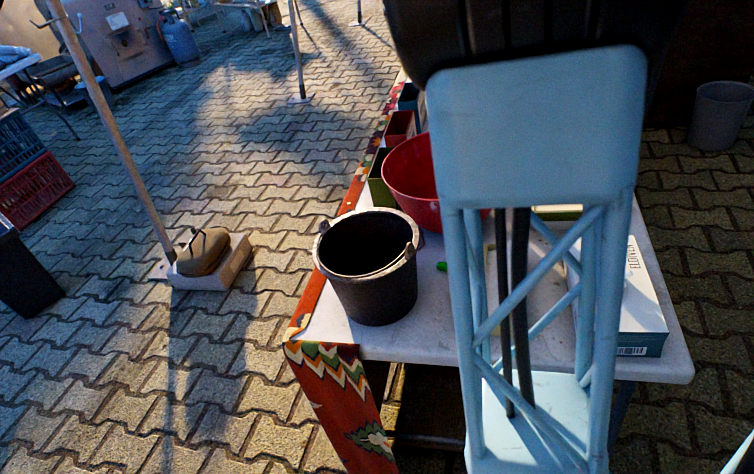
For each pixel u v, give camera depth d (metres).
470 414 0.285
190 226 2.592
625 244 0.203
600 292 0.220
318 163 2.869
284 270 2.146
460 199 0.209
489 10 0.160
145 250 2.486
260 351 1.797
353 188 1.211
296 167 2.883
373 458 1.108
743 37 2.107
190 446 1.543
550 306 0.805
